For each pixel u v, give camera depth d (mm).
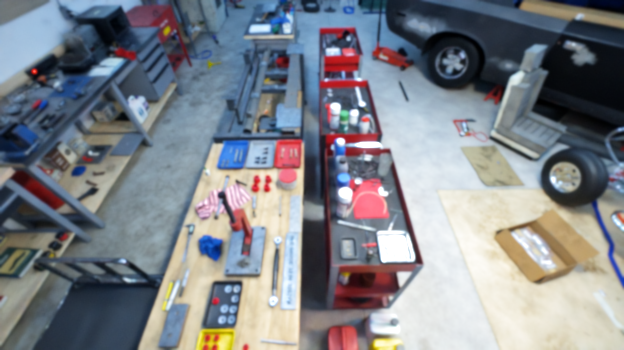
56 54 2629
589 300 1908
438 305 1906
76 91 2216
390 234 1354
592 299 1912
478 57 3223
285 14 2919
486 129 3200
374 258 1287
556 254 2082
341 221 1413
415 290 1977
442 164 2827
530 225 2242
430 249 2191
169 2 4754
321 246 2223
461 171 2757
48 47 2573
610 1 3320
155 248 2233
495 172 2732
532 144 2707
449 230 2304
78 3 2907
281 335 1157
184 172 2805
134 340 1539
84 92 2186
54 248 2001
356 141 1856
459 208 2446
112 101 3384
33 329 1842
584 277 2016
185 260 1391
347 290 1583
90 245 2260
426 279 2029
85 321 1609
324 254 2175
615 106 2585
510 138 2848
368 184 1589
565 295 1933
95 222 2274
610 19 2484
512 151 2937
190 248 1436
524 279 2013
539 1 2826
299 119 2074
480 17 2910
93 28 2683
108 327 1585
